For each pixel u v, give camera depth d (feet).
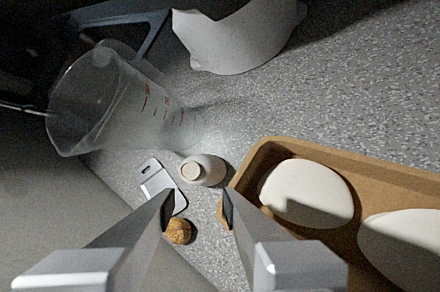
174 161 0.829
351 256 0.450
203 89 0.844
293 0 0.577
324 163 0.520
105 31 1.710
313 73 0.612
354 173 0.484
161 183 0.828
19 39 2.296
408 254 0.365
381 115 0.496
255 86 0.711
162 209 0.283
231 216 0.294
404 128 0.466
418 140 0.448
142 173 0.898
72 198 0.820
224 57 0.684
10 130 1.350
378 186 0.456
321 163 0.527
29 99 2.259
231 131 0.718
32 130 1.535
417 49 0.490
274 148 0.559
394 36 0.523
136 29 1.415
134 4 1.415
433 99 0.452
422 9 0.505
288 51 0.676
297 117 0.605
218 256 0.627
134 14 1.347
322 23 0.637
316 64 0.614
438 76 0.457
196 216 0.706
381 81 0.513
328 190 0.462
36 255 0.505
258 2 0.493
